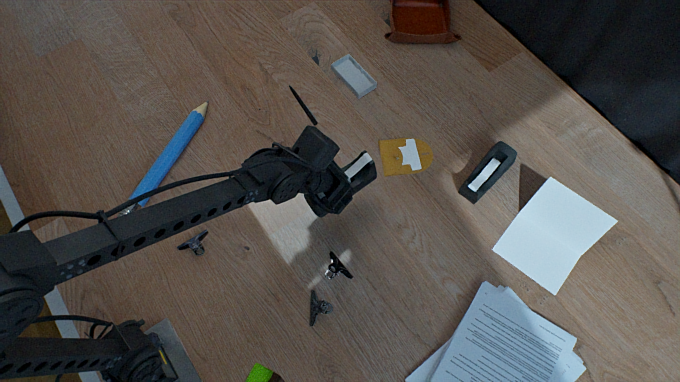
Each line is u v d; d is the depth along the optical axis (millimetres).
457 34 1182
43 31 1247
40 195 1048
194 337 923
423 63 1209
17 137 1110
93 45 1228
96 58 1210
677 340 925
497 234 1015
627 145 1110
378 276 975
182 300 953
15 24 1256
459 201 1047
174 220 542
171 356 897
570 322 938
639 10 932
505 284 970
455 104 1156
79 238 468
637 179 1073
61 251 449
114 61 1206
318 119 1136
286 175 686
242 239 1008
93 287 963
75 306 946
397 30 1251
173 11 1279
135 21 1263
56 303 952
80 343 617
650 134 1075
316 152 730
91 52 1218
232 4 1290
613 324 937
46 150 1096
